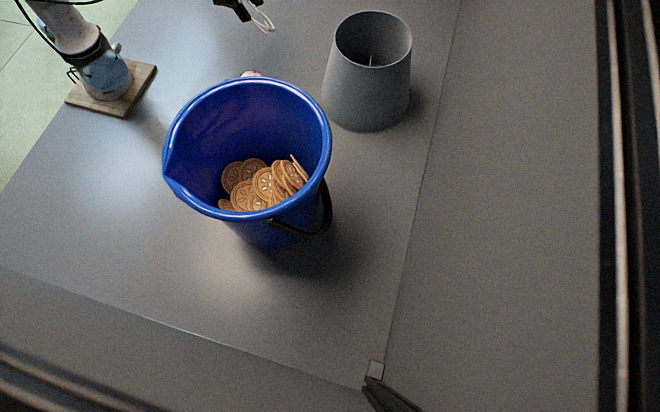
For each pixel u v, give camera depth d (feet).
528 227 0.775
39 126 5.679
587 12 0.767
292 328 2.210
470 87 1.812
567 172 0.678
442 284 1.324
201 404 0.744
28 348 0.717
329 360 2.134
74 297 2.028
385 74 2.327
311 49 3.143
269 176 2.358
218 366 1.299
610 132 0.430
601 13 0.523
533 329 0.646
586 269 0.547
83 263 2.394
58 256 2.415
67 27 2.035
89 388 0.321
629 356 0.321
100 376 0.702
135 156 2.726
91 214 2.537
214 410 0.732
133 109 2.906
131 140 2.785
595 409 0.450
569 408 0.498
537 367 0.602
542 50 0.974
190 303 2.279
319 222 2.489
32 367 0.327
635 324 0.332
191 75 3.042
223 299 2.286
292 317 2.236
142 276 2.353
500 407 0.684
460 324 1.023
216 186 2.310
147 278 2.347
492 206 1.029
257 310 2.256
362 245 2.418
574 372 0.509
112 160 2.715
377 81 2.363
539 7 1.092
